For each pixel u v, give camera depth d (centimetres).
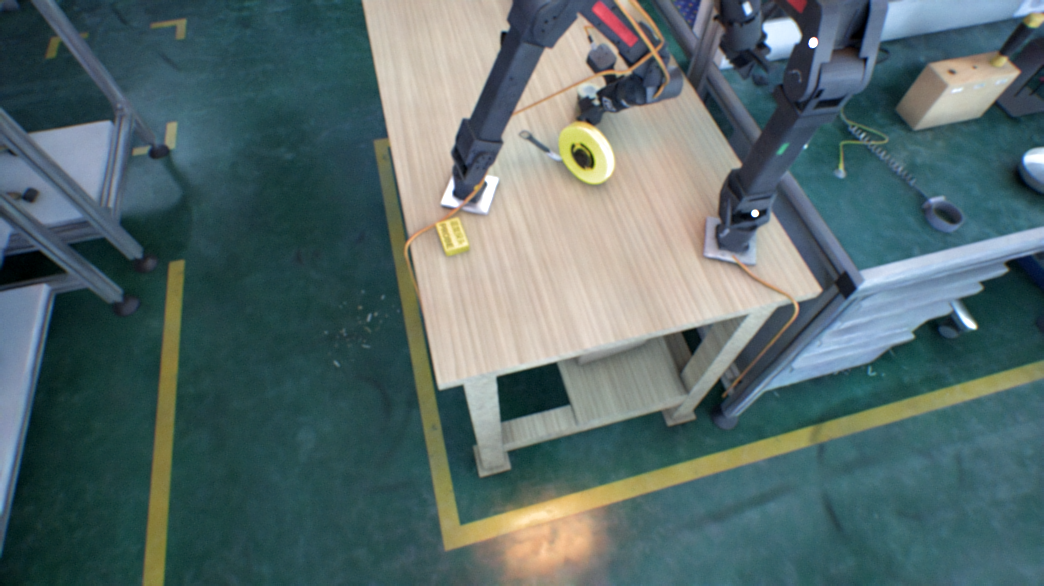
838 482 154.3
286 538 145.6
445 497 151.3
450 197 107.2
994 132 113.9
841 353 141.9
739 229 96.3
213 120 228.4
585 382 146.1
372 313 181.3
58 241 152.7
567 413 143.5
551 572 142.0
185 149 219.5
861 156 110.0
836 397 167.4
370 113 231.3
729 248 100.2
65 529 146.3
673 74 103.1
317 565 142.4
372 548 144.6
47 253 152.0
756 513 149.9
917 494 152.8
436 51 132.7
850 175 107.3
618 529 147.5
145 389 166.9
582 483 153.6
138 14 266.4
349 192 208.5
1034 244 101.9
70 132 188.9
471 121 95.8
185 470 154.6
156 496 150.8
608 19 85.5
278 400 165.5
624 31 88.7
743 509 150.4
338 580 140.6
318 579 140.7
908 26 128.1
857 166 108.5
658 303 96.4
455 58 131.3
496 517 148.7
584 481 153.9
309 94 237.2
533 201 108.3
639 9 83.4
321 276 188.7
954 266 100.0
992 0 128.2
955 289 122.9
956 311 172.2
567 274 99.4
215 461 155.9
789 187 108.8
